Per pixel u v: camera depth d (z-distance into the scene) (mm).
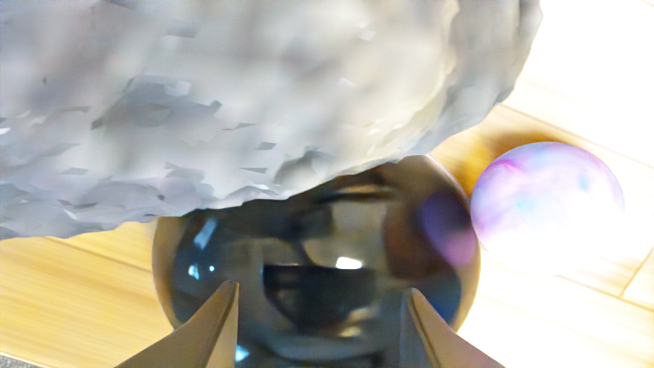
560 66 259
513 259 252
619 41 257
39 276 269
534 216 242
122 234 266
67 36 75
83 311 276
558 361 304
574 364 305
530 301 292
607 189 247
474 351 197
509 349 299
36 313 274
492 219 247
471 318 293
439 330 205
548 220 242
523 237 245
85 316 277
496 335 296
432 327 206
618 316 298
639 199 280
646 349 305
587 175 244
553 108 264
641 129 270
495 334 296
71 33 75
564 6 251
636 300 296
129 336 282
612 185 249
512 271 287
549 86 261
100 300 275
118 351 284
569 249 247
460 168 269
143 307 278
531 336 298
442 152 266
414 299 221
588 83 262
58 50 75
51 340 279
